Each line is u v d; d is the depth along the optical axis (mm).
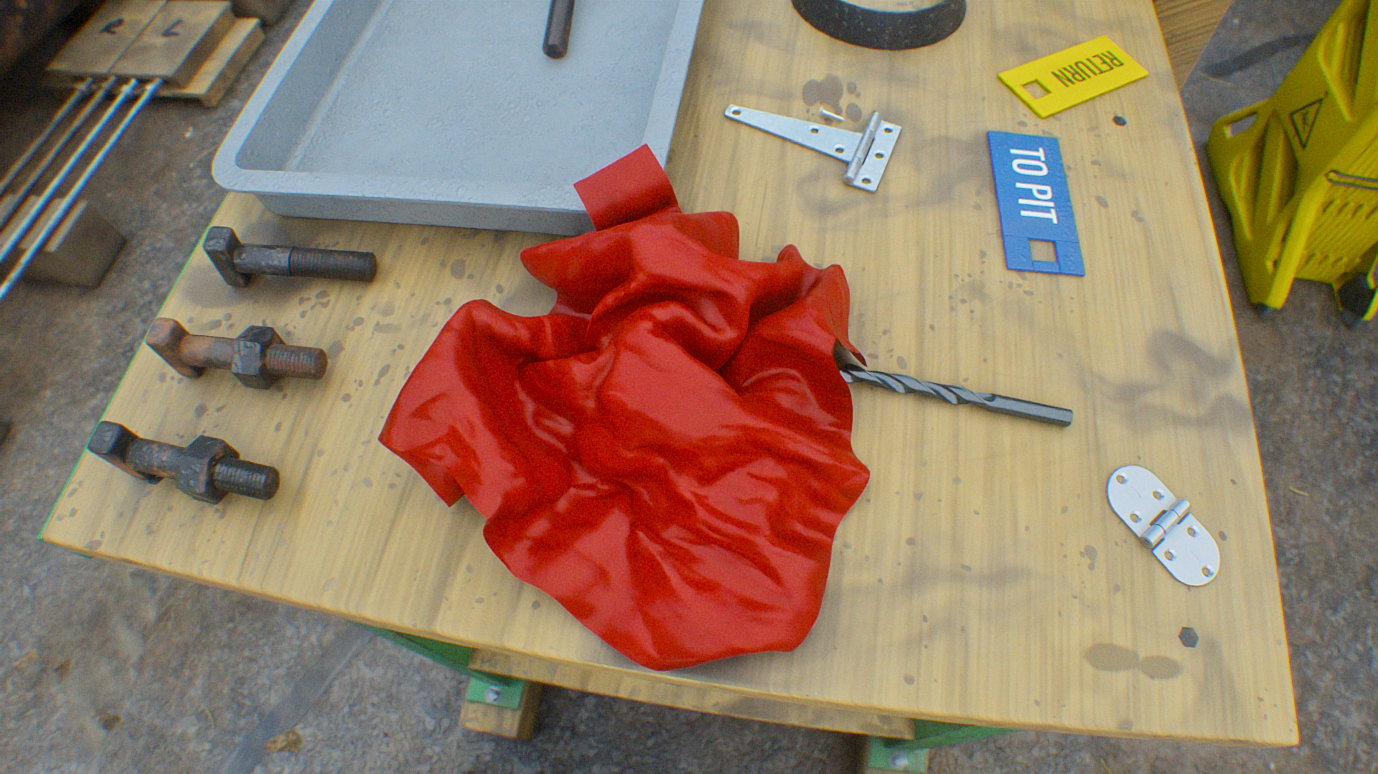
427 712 1124
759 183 506
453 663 860
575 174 503
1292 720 345
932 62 570
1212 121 1780
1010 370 441
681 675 359
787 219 492
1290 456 1345
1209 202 1649
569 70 554
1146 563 385
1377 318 1503
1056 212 495
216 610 1186
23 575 1201
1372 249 1451
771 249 480
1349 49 1272
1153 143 535
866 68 565
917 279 471
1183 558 384
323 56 532
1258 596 375
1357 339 1476
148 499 394
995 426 423
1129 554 388
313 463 407
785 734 1122
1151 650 363
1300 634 1182
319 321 452
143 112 1779
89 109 1566
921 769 1012
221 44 1820
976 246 484
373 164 509
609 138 519
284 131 500
